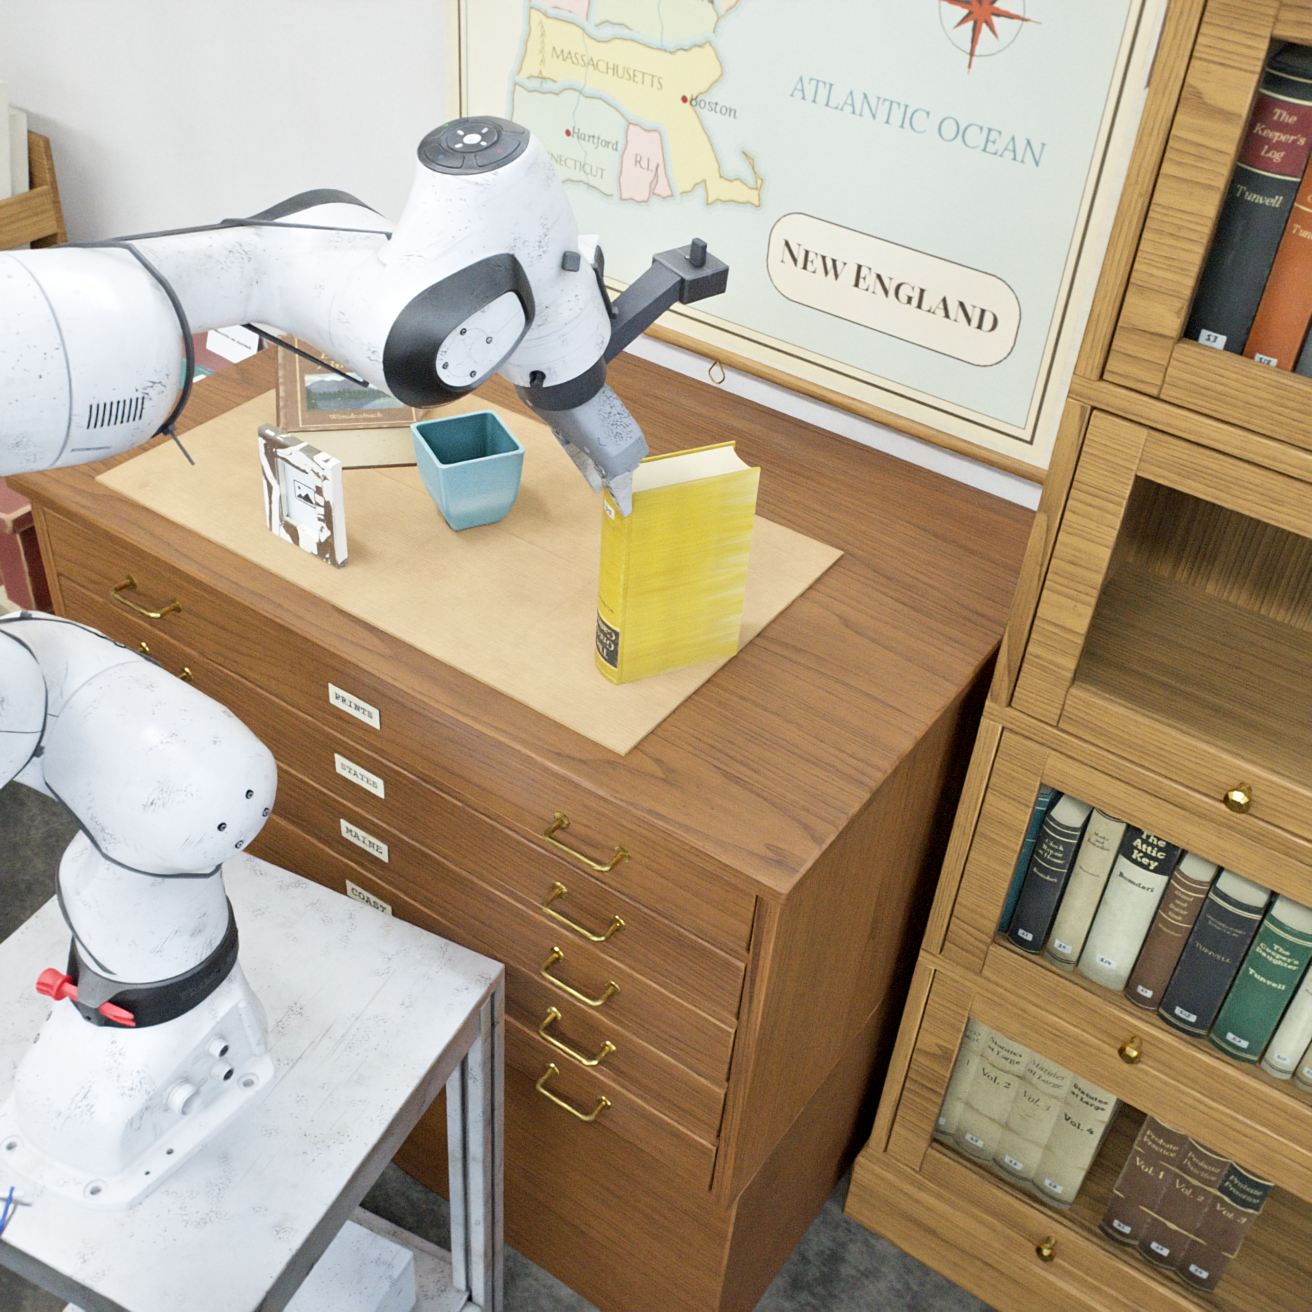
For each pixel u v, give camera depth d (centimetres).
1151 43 128.0
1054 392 149.1
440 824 139.7
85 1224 109.5
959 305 150.4
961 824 145.1
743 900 119.7
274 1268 108.0
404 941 132.2
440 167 89.8
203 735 95.5
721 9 149.3
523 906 138.8
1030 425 152.4
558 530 149.1
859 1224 186.4
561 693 129.6
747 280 163.4
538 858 133.2
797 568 146.9
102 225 228.5
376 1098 119.6
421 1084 121.6
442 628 135.5
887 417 160.9
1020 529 156.1
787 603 142.3
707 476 122.2
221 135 203.6
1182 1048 143.3
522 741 125.1
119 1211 110.5
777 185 155.5
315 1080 120.5
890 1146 177.0
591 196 169.8
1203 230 104.8
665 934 128.0
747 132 154.4
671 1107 140.9
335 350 94.4
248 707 149.2
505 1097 162.8
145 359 76.0
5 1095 117.4
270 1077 119.3
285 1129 116.8
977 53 136.9
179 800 93.4
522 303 93.6
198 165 209.3
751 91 151.9
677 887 123.8
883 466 164.1
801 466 162.8
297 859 158.9
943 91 140.5
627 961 133.6
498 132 91.4
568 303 98.7
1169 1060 145.0
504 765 129.3
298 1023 124.7
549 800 128.0
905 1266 182.5
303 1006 126.0
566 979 140.4
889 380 159.3
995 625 142.6
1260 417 109.0
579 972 138.5
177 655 152.2
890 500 158.7
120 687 97.7
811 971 134.6
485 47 168.0
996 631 141.9
